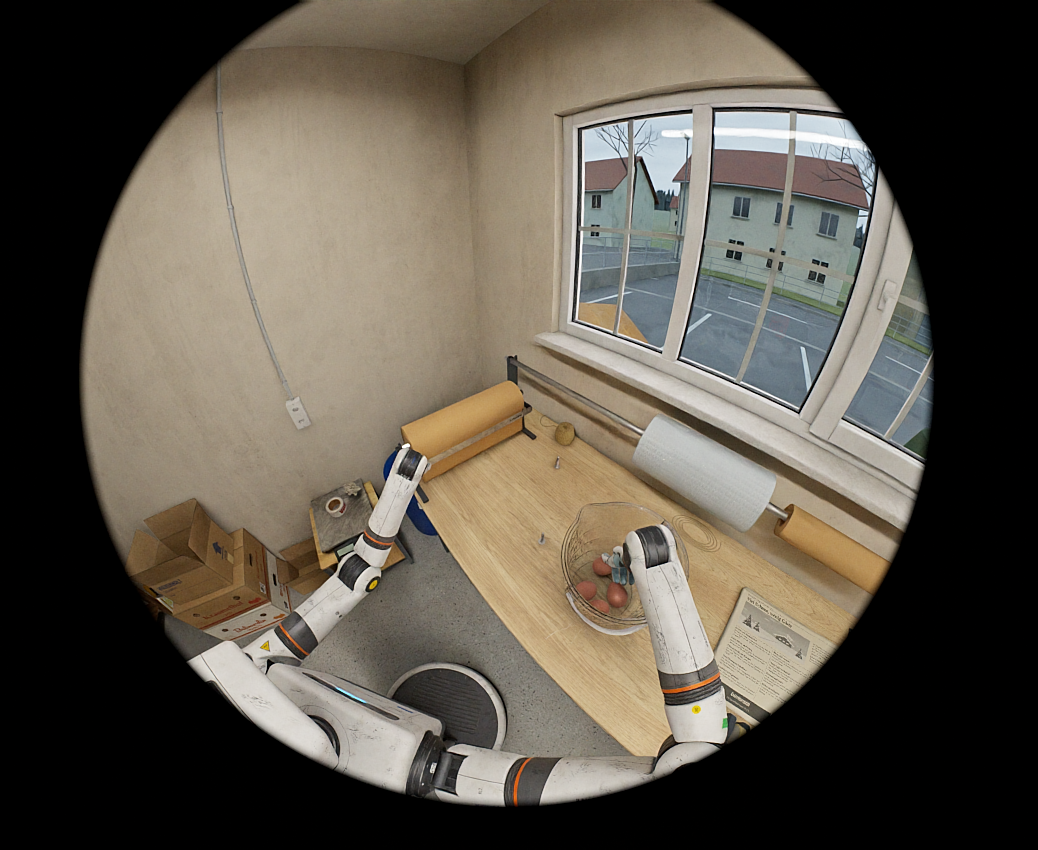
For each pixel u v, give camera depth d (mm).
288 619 339
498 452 1175
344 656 900
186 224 547
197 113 380
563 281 1072
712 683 151
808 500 482
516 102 803
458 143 1100
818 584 438
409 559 1407
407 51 710
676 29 314
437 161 1089
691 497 627
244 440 987
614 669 446
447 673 770
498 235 1215
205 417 827
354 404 1339
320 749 88
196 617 595
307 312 1022
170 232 513
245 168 613
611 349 1002
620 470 1047
